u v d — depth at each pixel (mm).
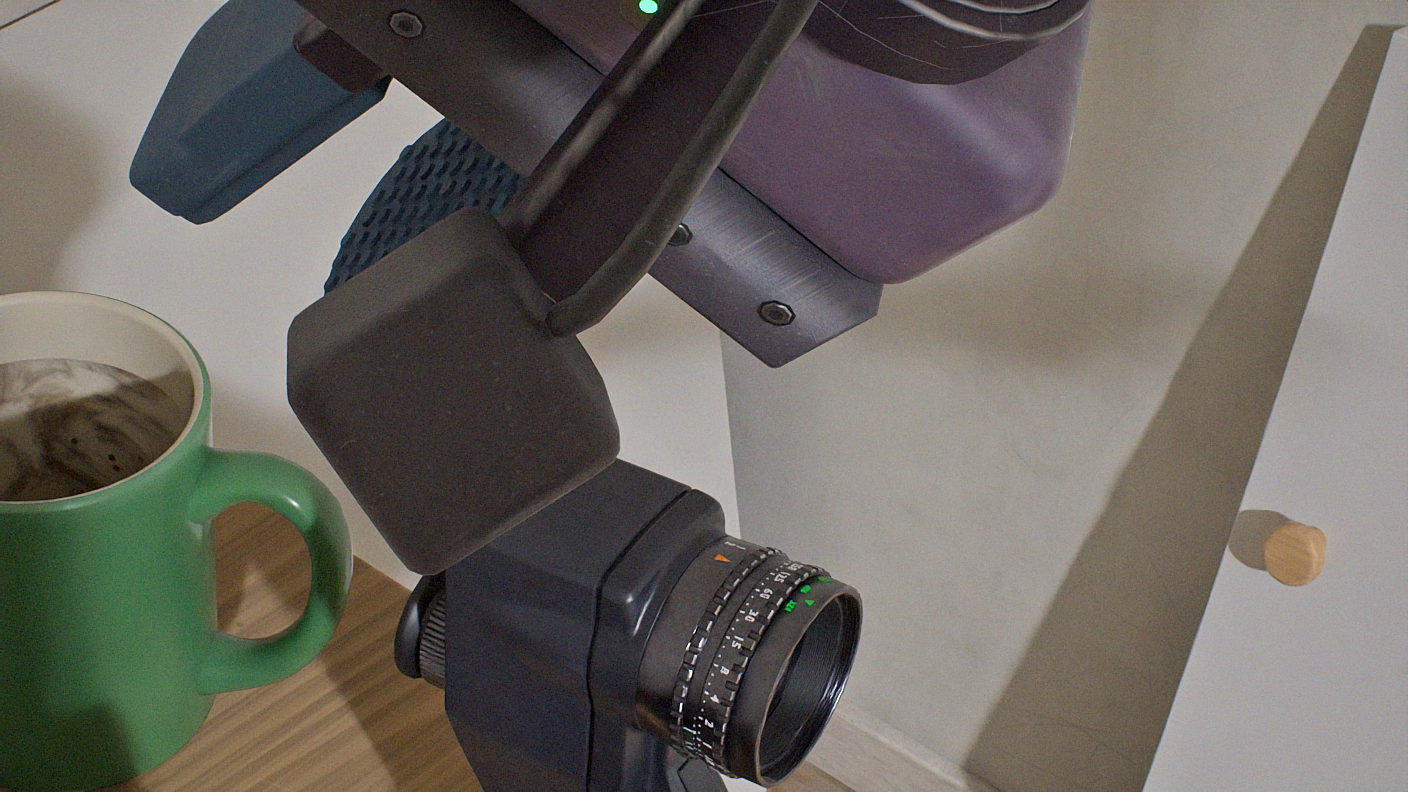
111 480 734
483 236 277
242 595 764
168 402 706
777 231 363
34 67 1192
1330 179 1362
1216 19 1362
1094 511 1561
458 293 268
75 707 683
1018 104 347
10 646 668
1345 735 1394
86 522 649
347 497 1412
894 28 323
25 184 1206
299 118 373
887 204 354
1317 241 1383
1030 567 1612
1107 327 1495
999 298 1535
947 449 1612
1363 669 1378
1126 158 1436
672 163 298
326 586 685
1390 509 1347
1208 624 1426
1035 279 1513
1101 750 1642
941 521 1642
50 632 666
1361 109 1332
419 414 271
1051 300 1512
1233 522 1500
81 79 1214
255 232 1317
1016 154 346
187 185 388
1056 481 1569
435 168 413
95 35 1213
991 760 1707
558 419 273
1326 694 1395
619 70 301
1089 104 1436
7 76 1183
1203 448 1490
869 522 1681
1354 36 1316
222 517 788
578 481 276
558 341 273
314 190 1338
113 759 698
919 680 1715
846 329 374
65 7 1196
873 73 338
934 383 1595
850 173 351
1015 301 1529
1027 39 332
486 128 359
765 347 379
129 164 1247
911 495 1648
